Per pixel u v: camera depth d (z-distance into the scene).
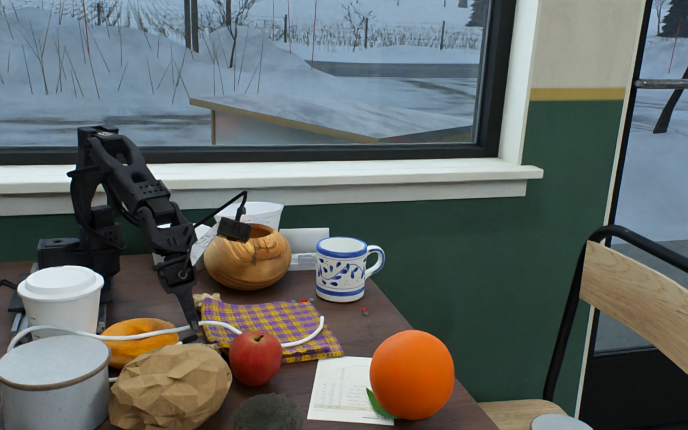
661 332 1.135
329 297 1.083
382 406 0.748
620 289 1.233
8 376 0.707
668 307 1.116
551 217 1.626
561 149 1.580
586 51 1.526
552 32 1.488
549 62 1.507
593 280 1.297
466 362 1.672
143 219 0.880
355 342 0.958
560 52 1.508
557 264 1.670
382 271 1.530
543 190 1.597
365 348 0.942
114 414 0.714
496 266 1.619
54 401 0.702
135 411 0.705
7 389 0.704
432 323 1.611
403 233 1.519
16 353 0.752
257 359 0.803
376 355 0.755
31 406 0.700
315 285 1.152
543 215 1.617
